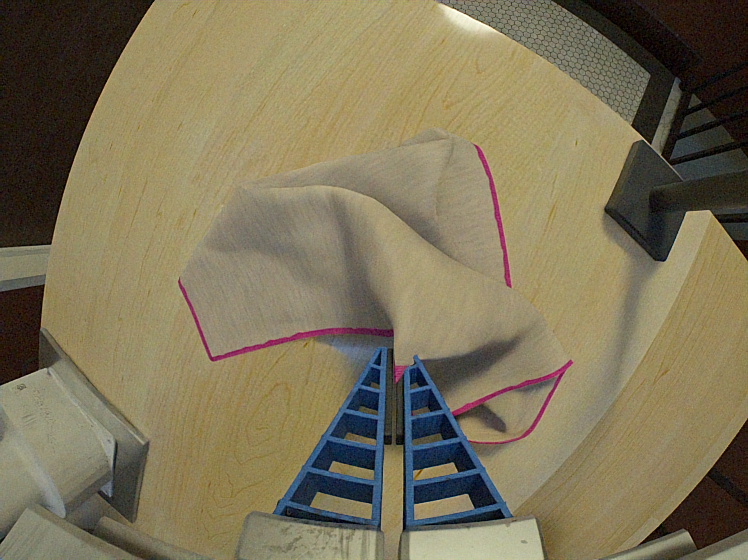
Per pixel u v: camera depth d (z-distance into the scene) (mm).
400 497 205
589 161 159
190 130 183
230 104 178
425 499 61
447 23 156
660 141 766
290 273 185
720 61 521
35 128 312
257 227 175
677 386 170
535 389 181
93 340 221
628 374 174
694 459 175
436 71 162
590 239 166
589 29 736
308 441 205
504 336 133
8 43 201
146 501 249
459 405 165
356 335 190
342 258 161
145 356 213
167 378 213
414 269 111
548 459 189
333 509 214
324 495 212
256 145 180
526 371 170
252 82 174
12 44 206
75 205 205
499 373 170
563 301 173
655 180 143
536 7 750
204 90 178
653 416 175
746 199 76
